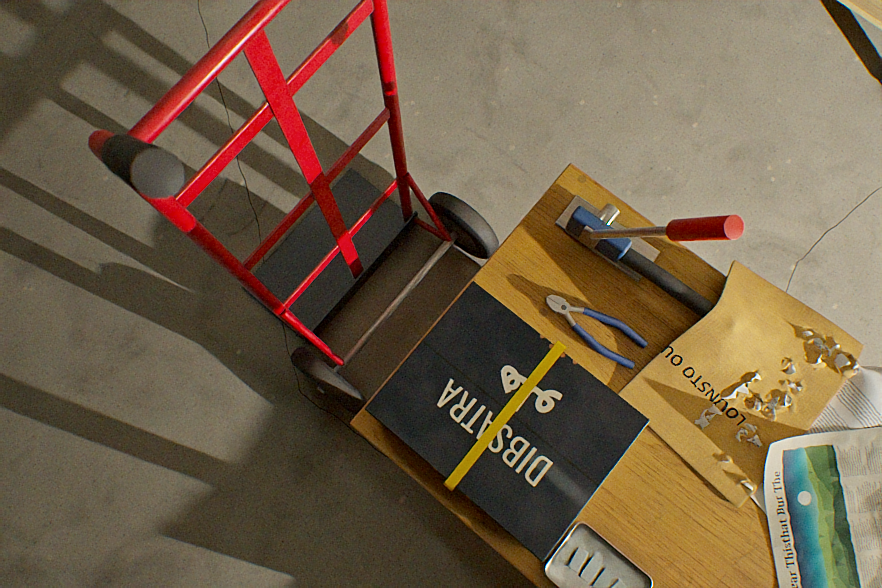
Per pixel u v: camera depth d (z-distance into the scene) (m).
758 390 0.961
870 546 0.921
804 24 1.825
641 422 0.802
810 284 1.677
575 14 1.836
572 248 1.013
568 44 1.818
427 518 1.570
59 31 1.839
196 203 1.734
